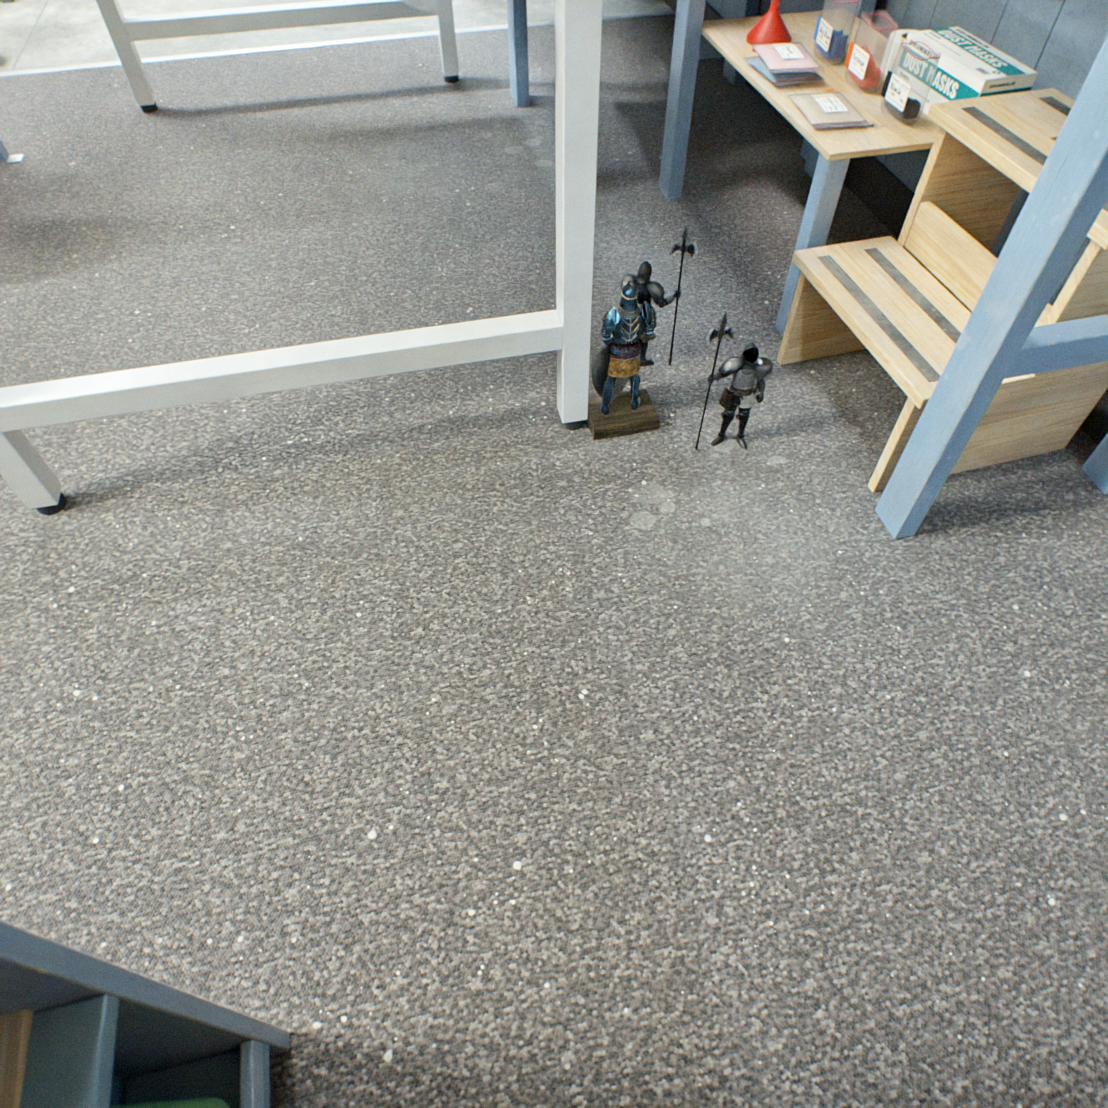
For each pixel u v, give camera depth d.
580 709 1.014
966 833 0.912
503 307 1.570
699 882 0.879
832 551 1.177
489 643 1.077
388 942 0.840
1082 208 0.767
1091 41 1.198
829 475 1.277
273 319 1.548
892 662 1.057
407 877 0.883
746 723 1.001
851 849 0.901
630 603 1.119
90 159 1.984
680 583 1.141
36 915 0.856
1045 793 0.941
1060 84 1.266
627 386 1.417
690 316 1.551
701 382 1.424
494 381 1.426
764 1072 0.765
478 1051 0.777
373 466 1.291
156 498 1.247
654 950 0.835
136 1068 0.662
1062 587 1.134
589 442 1.325
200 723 1.002
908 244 1.299
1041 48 1.288
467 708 1.015
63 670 1.050
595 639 1.081
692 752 0.977
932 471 1.070
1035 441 1.271
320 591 1.132
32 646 1.074
